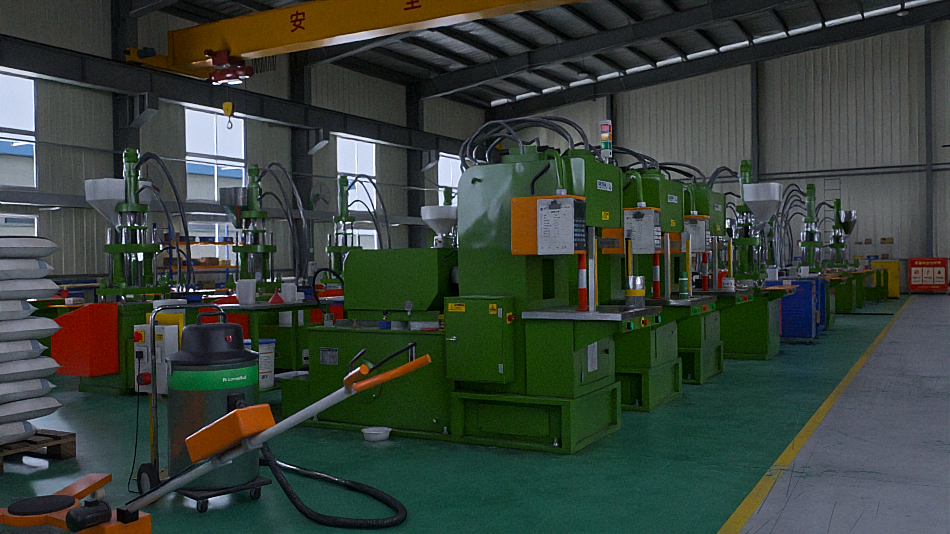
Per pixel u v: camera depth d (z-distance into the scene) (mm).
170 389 3991
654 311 5390
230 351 4018
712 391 7204
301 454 5086
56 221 15328
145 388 4495
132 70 16035
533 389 5168
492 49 23450
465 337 5271
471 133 28770
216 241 18709
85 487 3939
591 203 5127
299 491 4267
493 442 5219
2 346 4780
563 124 28418
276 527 3694
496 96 28991
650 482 4335
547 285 5610
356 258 5953
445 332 5343
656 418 6043
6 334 4789
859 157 23974
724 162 25821
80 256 15741
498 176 5293
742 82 25511
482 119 29463
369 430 5572
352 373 2400
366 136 22492
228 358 3949
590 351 5276
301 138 20788
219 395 3931
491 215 5321
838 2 22578
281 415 6389
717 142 25919
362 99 23408
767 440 5272
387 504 4016
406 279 5747
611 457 4888
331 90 22230
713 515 3769
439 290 5642
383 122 23137
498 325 5156
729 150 25745
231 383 3959
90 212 15935
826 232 24431
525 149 5421
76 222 15680
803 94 24682
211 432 2869
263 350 6299
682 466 4654
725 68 25563
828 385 7434
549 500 4041
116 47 16409
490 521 3732
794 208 24848
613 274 6574
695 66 26033
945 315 15401
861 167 23953
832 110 24303
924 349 10071
